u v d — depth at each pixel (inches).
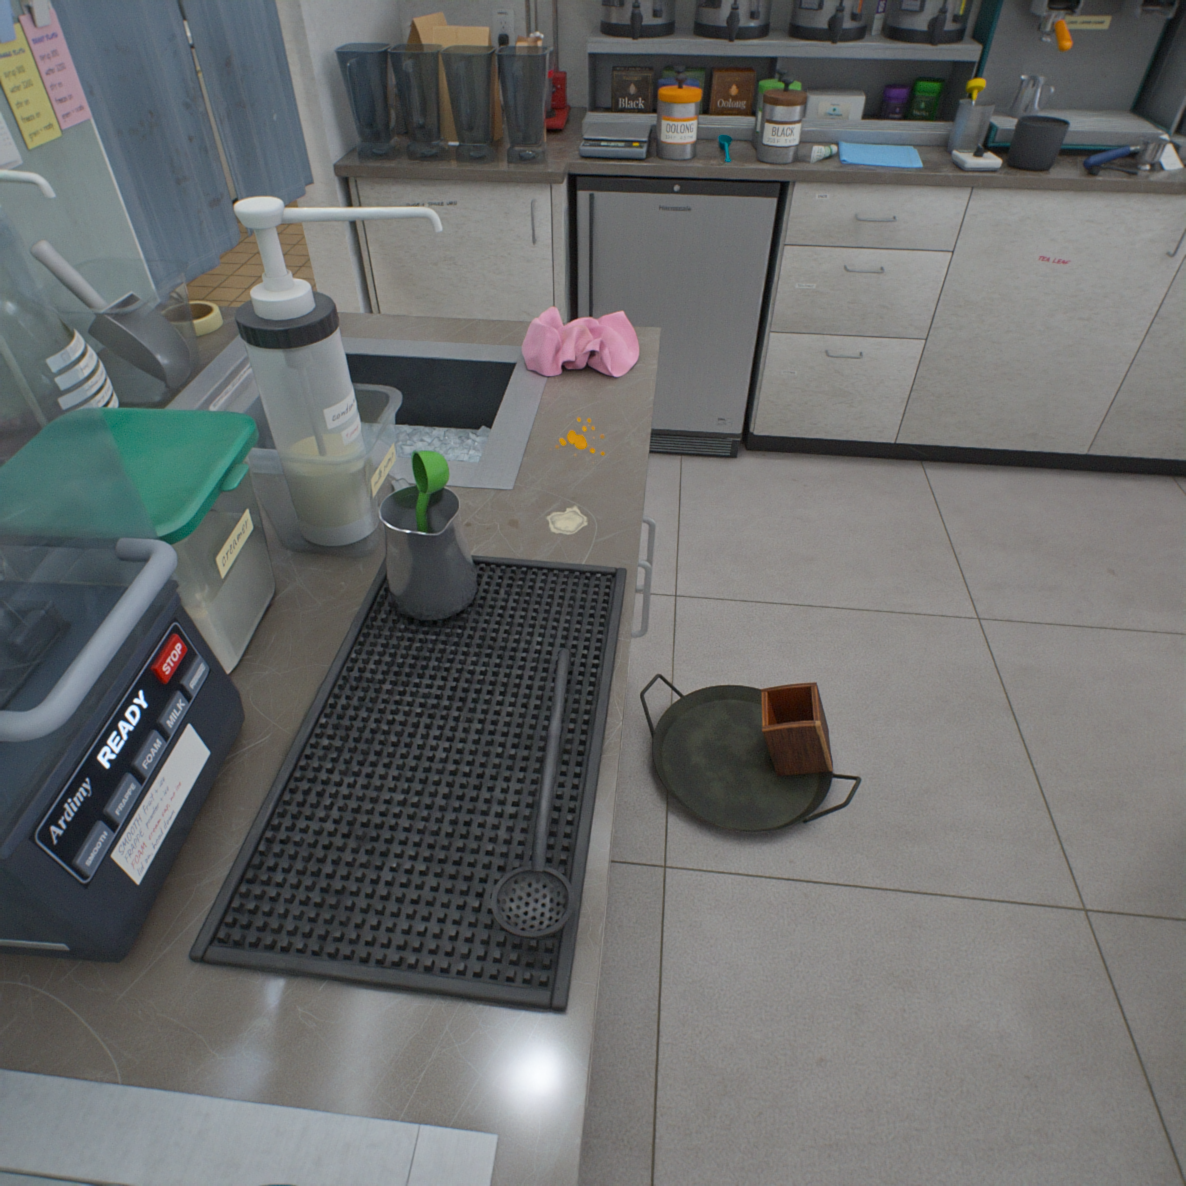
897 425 100.31
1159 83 87.25
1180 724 73.49
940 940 58.58
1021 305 88.85
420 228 86.54
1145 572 89.43
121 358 49.51
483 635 31.16
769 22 89.92
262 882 23.67
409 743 27.32
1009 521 96.39
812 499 99.66
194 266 63.10
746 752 70.94
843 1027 54.16
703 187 83.84
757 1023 54.33
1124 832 65.21
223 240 67.47
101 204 49.33
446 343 51.03
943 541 93.48
